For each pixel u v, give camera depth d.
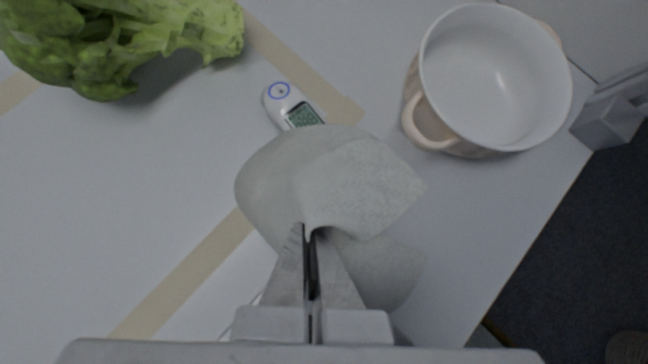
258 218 0.195
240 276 0.253
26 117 0.263
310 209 0.121
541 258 1.025
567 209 1.074
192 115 0.278
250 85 0.291
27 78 0.270
